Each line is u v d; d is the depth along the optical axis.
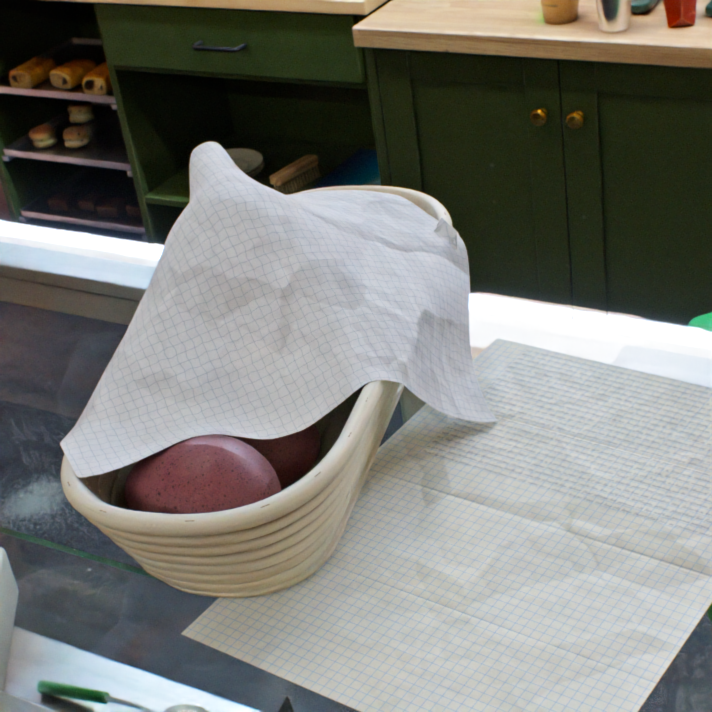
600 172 2.667
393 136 2.864
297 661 0.645
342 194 0.859
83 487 0.657
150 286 0.757
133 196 3.824
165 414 0.709
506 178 2.787
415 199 0.893
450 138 2.806
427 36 2.655
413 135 2.837
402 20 2.726
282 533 0.641
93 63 3.583
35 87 3.605
